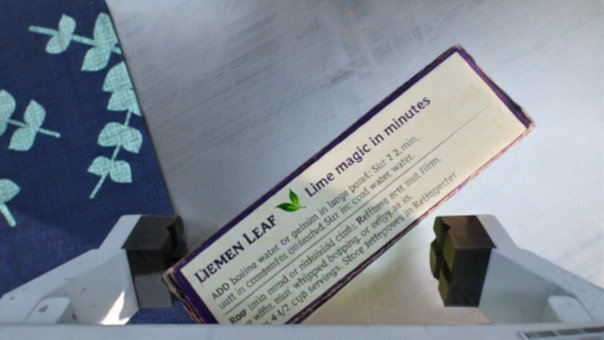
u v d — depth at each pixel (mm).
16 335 65
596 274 160
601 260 160
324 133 173
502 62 172
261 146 174
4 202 177
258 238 98
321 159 99
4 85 183
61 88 181
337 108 174
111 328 67
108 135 177
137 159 175
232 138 176
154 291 105
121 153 176
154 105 180
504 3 175
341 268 96
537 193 165
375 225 96
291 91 176
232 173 174
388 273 165
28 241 174
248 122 176
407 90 99
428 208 96
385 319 163
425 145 97
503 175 167
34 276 172
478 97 98
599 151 165
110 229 172
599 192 164
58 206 175
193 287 97
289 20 180
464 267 102
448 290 105
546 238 163
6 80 184
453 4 177
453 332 66
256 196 172
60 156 178
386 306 164
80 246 172
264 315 96
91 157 177
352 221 97
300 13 180
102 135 177
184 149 176
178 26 183
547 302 82
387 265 165
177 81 180
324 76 176
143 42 184
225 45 181
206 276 98
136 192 174
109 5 187
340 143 99
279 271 97
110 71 181
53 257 172
